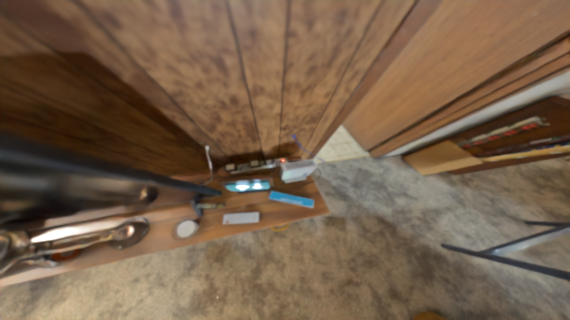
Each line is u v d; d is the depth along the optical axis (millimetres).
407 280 823
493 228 1009
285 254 896
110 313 726
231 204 565
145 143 429
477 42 625
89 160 153
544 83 577
